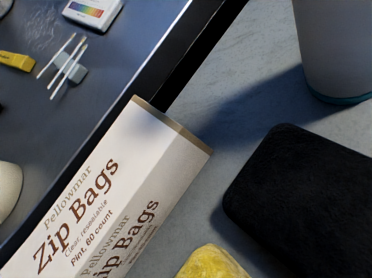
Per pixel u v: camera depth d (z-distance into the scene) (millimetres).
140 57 277
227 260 151
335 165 129
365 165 123
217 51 249
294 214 130
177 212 206
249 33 237
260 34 230
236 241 174
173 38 278
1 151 357
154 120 180
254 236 141
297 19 127
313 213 126
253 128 199
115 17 334
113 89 281
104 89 289
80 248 170
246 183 149
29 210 275
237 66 230
